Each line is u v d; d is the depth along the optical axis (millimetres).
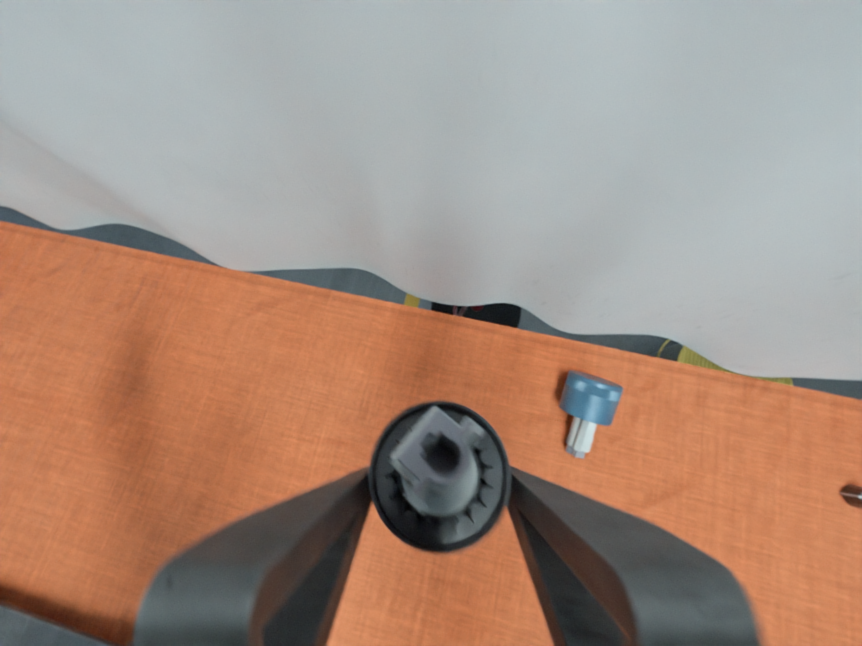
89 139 220
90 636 306
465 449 82
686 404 342
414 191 203
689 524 316
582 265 247
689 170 146
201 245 356
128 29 155
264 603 62
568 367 358
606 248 217
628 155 157
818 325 240
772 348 285
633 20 112
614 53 122
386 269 353
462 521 113
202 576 62
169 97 188
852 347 241
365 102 151
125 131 213
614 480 329
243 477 353
